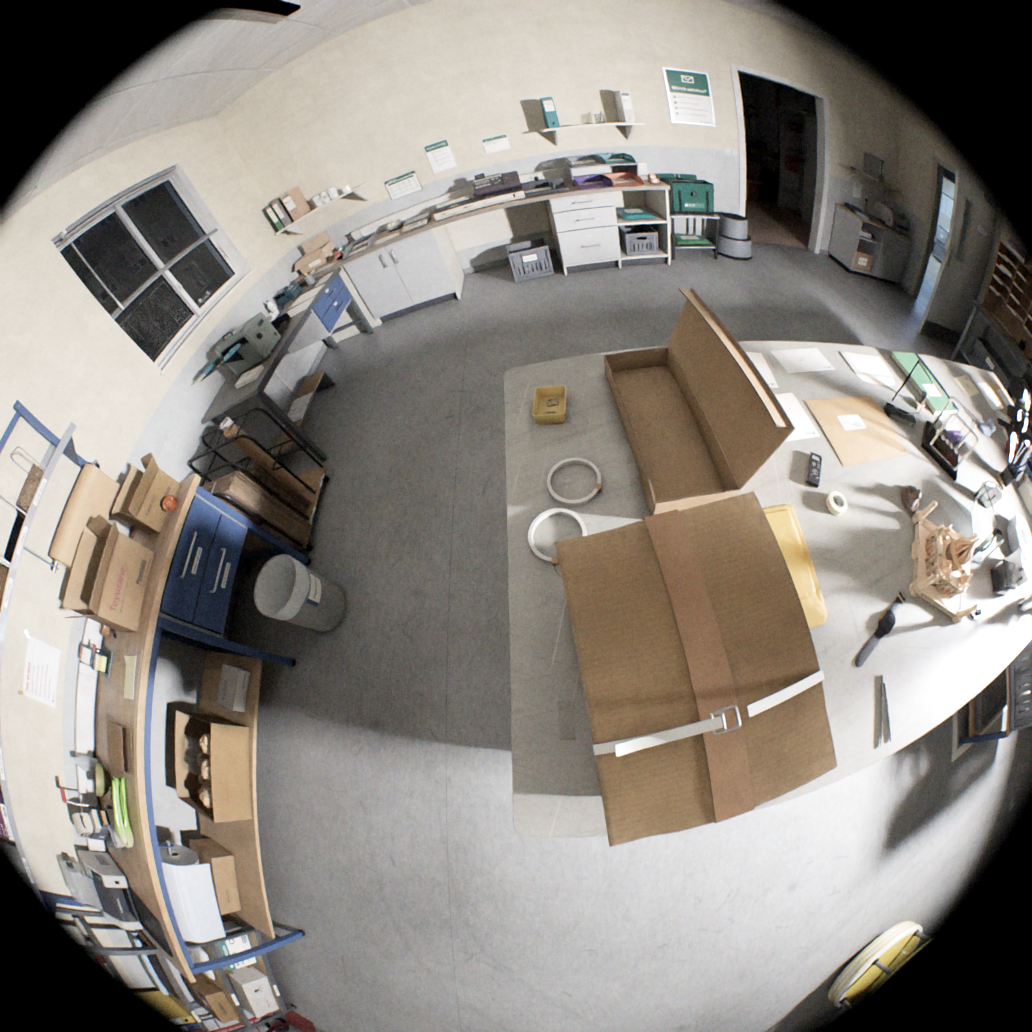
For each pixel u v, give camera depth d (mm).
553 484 831
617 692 377
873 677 430
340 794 1304
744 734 310
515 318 2524
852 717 417
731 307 2059
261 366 1762
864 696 423
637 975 593
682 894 785
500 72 1249
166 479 1134
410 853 1118
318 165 1868
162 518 1116
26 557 602
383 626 1651
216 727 1144
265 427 2440
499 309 2651
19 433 528
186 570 1092
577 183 1947
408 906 979
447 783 1250
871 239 1524
